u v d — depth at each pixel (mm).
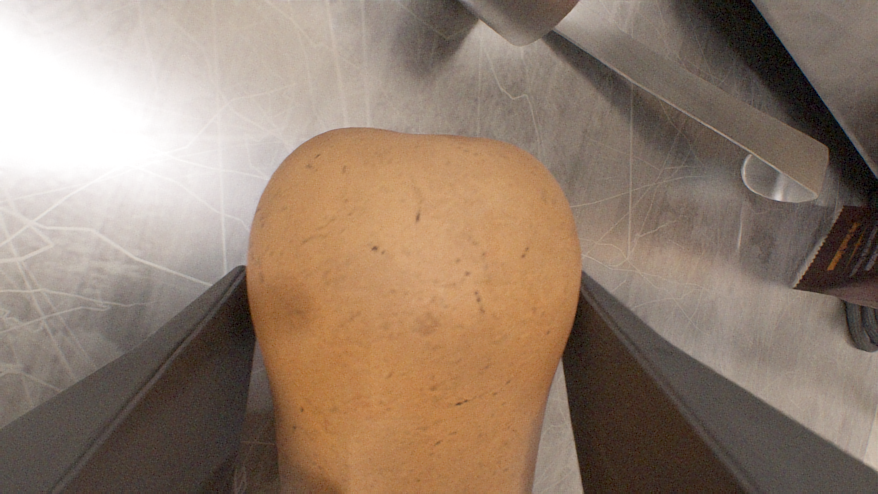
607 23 144
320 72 105
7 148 78
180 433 64
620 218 168
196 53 91
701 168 193
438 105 122
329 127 107
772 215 234
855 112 212
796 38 180
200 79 92
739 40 199
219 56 94
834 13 162
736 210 213
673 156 182
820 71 193
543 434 159
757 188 209
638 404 65
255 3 96
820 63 189
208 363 72
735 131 169
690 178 190
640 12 162
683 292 197
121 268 89
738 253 219
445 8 120
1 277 79
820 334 289
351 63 109
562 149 149
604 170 161
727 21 192
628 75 149
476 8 99
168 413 61
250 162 99
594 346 78
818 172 187
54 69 80
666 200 182
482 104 130
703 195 197
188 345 66
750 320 234
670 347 67
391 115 115
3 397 81
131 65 86
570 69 147
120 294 89
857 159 291
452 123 125
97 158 85
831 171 270
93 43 83
